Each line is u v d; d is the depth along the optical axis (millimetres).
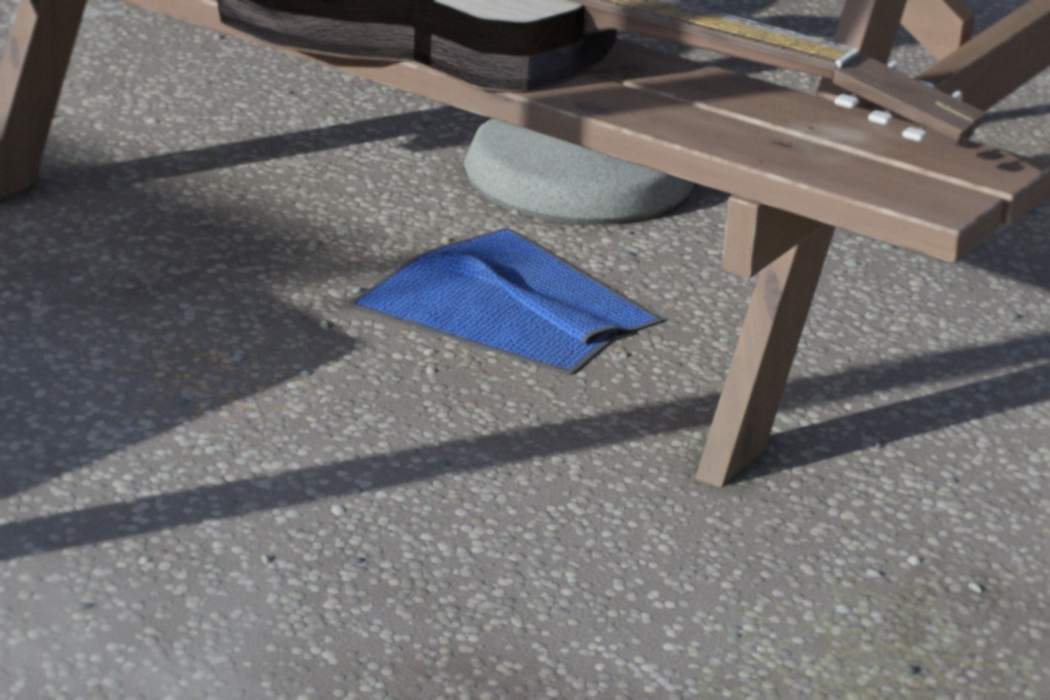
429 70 3155
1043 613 3003
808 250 3215
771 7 4683
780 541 3104
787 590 3012
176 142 4011
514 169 3862
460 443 3261
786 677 2860
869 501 3198
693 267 3738
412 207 3858
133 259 3653
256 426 3268
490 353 3474
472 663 2847
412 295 3601
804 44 3009
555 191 3830
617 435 3302
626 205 3843
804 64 2997
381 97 4215
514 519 3111
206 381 3361
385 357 3446
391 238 3762
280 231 3760
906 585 3037
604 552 3059
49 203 3794
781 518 3150
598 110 3074
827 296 3682
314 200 3858
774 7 4684
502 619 2925
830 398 3421
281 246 3717
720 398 3215
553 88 3125
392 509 3115
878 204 2888
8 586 2925
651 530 3108
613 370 3453
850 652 2909
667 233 3832
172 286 3588
